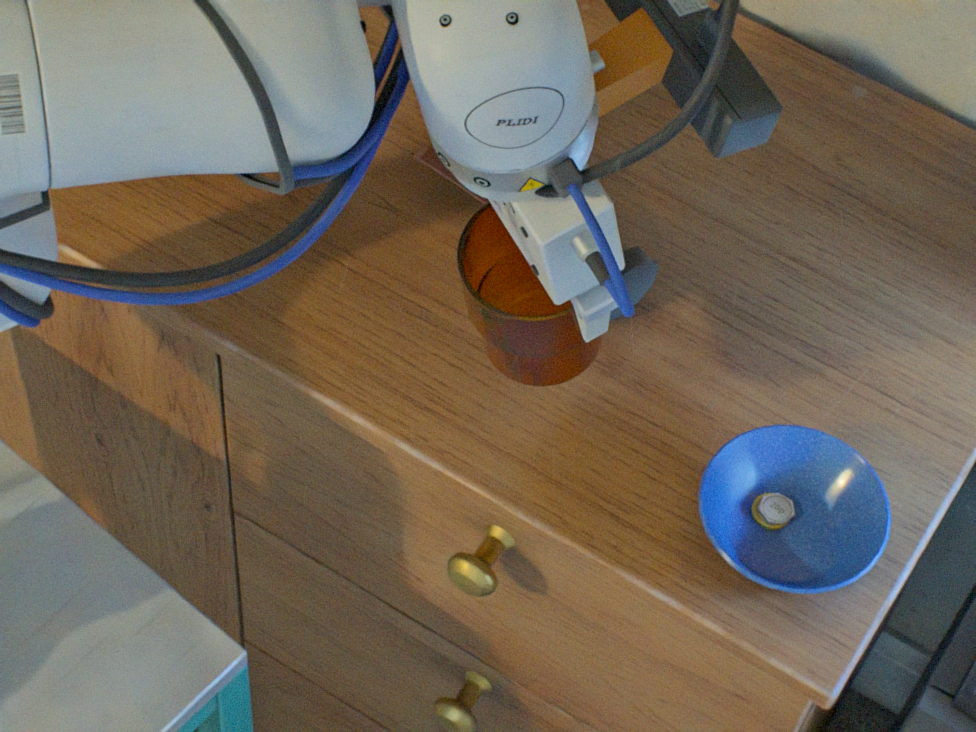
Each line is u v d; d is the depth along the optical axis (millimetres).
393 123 1329
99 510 1574
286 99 797
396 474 1241
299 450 1294
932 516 1188
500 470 1187
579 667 1293
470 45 814
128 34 783
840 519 1176
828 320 1262
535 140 861
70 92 775
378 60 897
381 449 1211
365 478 1269
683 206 1305
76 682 1168
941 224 1310
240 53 787
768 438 1175
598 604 1215
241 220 1277
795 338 1253
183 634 1189
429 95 834
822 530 1172
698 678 1211
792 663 1130
